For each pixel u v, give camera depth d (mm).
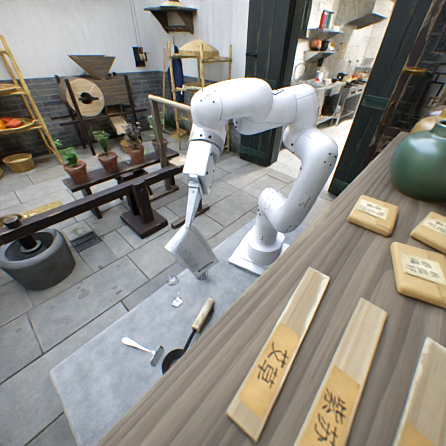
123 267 1732
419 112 1879
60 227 2058
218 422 133
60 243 1537
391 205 302
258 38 2404
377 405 143
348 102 5335
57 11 2706
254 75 2624
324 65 4604
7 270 1380
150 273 1698
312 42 3744
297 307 189
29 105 2886
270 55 2421
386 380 153
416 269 216
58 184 2632
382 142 1940
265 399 139
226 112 422
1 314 1412
